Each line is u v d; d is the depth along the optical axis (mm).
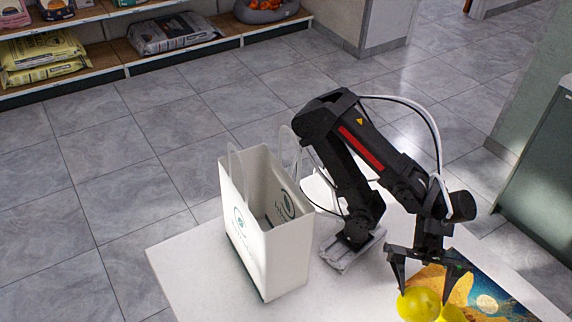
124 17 3406
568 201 1959
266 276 896
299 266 942
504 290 1017
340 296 994
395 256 815
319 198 1215
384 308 975
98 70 3108
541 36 2256
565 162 1906
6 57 2818
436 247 816
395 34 3666
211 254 1068
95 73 3099
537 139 1981
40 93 3007
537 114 2431
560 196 1984
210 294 988
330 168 932
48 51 2896
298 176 857
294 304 976
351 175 927
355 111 855
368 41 3532
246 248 955
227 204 987
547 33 2226
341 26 3652
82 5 2979
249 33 3620
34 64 2886
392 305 981
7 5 2628
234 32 3598
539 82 2355
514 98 2517
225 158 942
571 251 2037
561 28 2159
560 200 1991
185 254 1066
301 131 891
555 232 2074
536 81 2367
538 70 2336
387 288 1013
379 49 3655
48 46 2921
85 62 3128
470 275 1044
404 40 3767
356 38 3541
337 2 3584
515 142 2616
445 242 1115
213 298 981
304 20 3861
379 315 962
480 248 1104
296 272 953
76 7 2964
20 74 2876
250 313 957
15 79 2862
